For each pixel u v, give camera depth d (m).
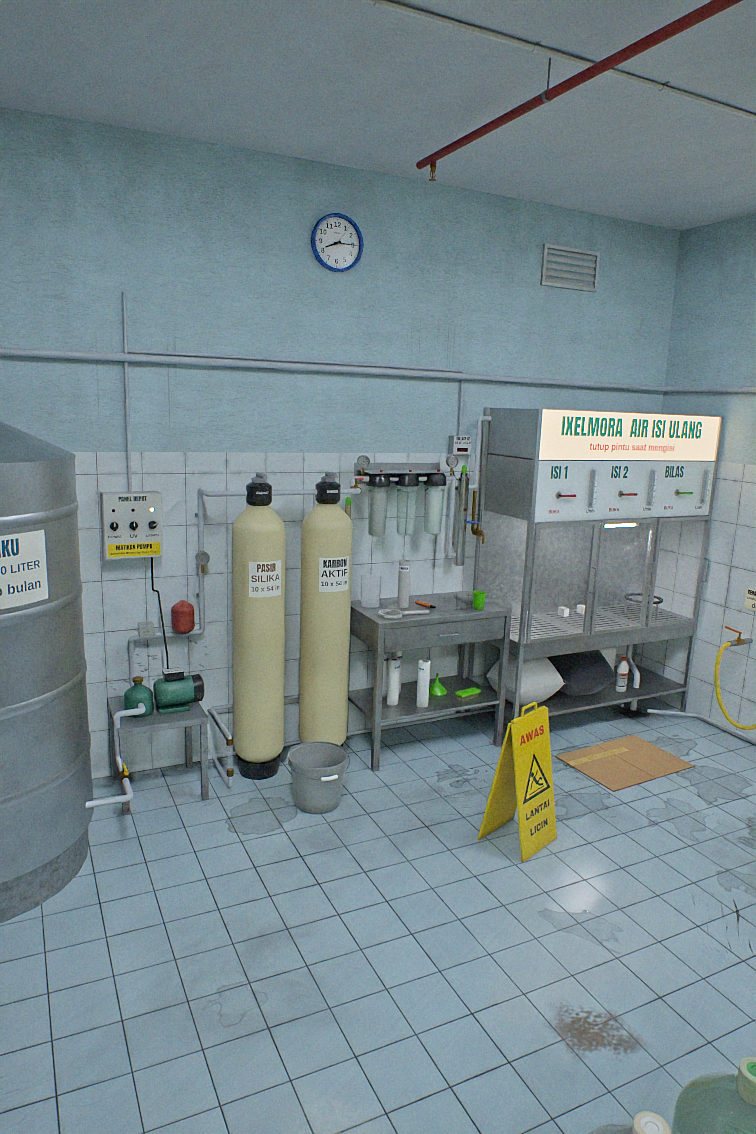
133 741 3.711
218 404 3.549
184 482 3.556
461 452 4.125
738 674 4.375
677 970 2.512
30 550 2.464
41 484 2.477
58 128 3.023
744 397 4.221
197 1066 2.080
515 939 2.645
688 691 4.721
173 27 2.258
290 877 2.955
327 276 3.648
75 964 2.444
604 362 4.495
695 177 3.509
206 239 3.368
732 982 2.460
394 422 3.970
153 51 2.422
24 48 2.411
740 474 4.279
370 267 3.733
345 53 2.402
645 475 4.165
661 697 4.928
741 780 3.871
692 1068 2.122
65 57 2.475
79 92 2.767
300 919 2.713
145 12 2.170
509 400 4.256
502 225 4.004
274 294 3.554
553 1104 1.999
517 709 4.107
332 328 3.714
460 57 2.401
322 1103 1.982
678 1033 2.247
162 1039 2.166
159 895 2.813
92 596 3.480
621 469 4.079
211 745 3.900
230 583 3.761
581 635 4.175
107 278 3.225
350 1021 2.261
